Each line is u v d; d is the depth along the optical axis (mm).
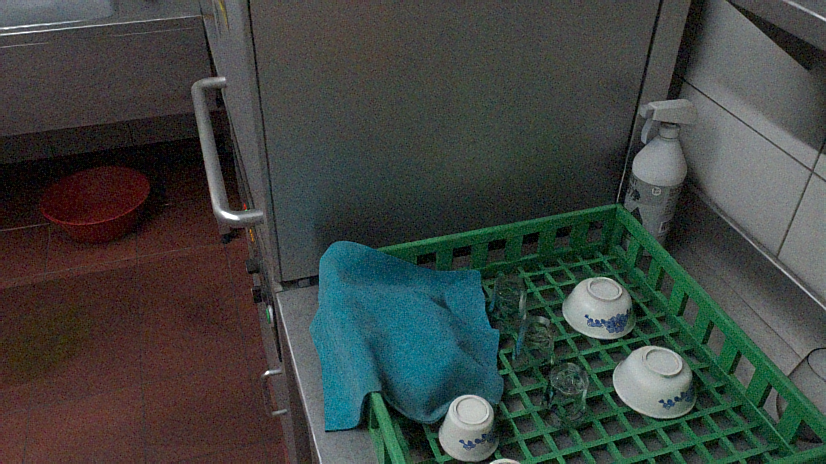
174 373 2125
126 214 2552
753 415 956
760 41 1045
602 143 1193
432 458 913
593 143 1187
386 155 1073
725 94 1132
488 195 1181
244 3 880
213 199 1167
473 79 1044
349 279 1051
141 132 2927
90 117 2164
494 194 1184
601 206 1185
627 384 967
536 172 1185
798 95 996
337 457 912
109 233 2572
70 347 2198
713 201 1203
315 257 1144
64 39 2014
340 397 977
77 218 2715
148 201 2817
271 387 2089
